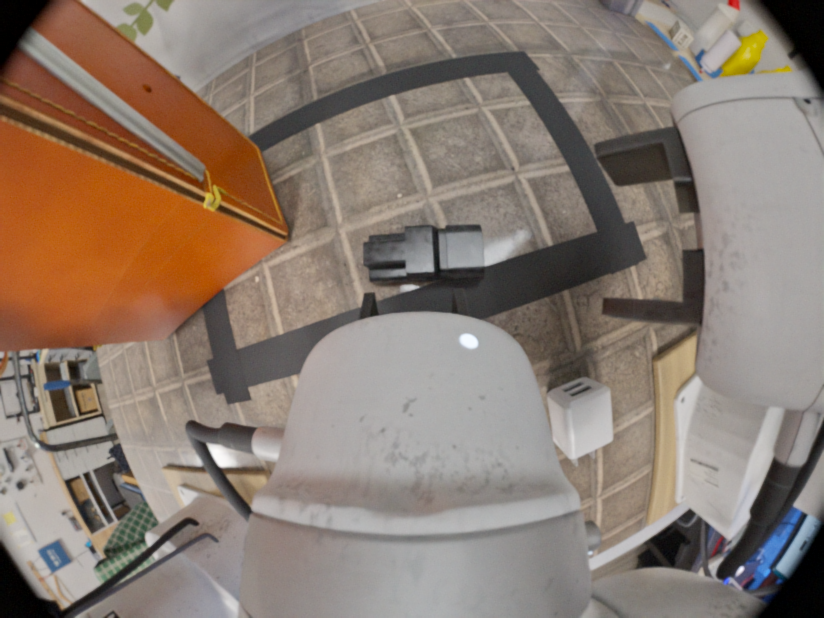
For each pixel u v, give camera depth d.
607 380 0.138
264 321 0.165
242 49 0.169
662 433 0.121
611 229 0.139
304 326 0.161
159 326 0.146
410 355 0.060
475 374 0.057
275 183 0.167
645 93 0.131
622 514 0.129
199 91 0.189
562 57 0.142
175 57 0.127
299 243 0.163
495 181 0.149
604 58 0.136
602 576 0.838
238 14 0.121
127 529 0.306
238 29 0.140
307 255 0.162
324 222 0.161
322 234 0.161
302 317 0.161
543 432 0.053
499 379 0.058
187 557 0.085
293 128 0.167
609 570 0.835
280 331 0.163
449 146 0.153
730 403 0.078
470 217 0.151
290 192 0.165
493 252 0.149
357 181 0.159
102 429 1.272
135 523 0.347
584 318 0.141
